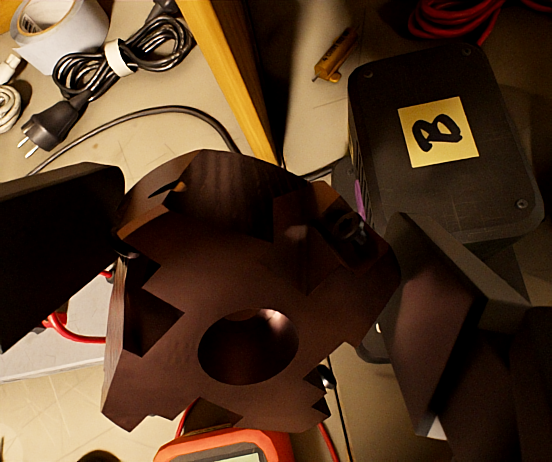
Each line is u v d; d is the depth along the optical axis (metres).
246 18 0.376
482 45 0.295
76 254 0.063
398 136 0.147
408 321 0.054
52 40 0.385
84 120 0.388
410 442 0.218
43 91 0.424
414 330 0.051
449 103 0.145
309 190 0.077
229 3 0.236
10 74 0.428
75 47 0.402
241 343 0.073
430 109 0.147
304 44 0.344
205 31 0.167
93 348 0.250
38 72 0.439
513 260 0.178
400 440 0.220
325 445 0.230
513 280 0.175
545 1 0.283
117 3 0.444
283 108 0.325
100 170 0.066
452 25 0.308
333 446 0.228
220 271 0.051
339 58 0.315
